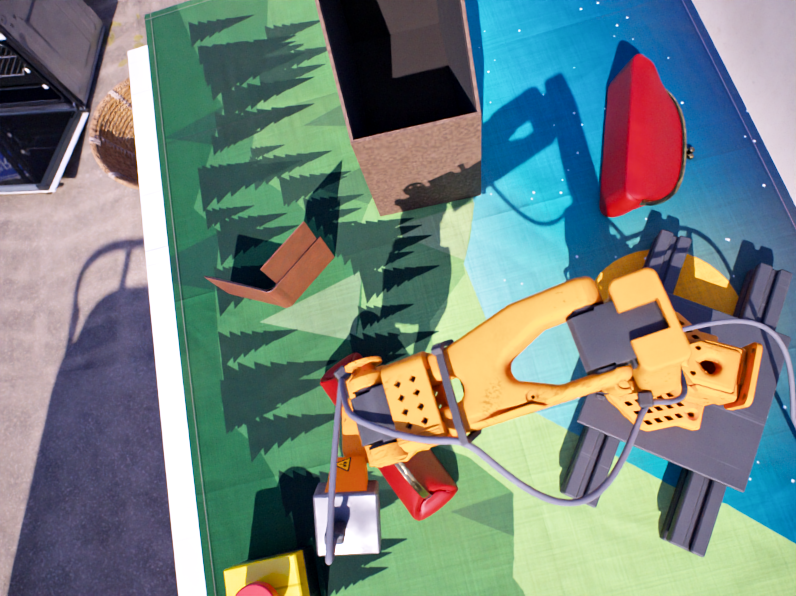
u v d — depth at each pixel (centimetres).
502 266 58.4
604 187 57.5
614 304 28.3
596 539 50.1
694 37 62.8
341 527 34.7
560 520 50.9
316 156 65.3
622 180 54.0
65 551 142.2
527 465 52.7
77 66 176.8
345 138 65.5
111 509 143.6
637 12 64.7
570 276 57.1
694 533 46.8
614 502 50.7
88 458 148.3
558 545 50.4
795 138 86.4
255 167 66.1
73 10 175.1
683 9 64.0
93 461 147.9
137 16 190.0
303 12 71.6
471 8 68.1
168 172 67.6
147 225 66.3
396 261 60.3
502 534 51.3
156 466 145.1
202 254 63.8
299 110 67.5
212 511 55.6
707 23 99.8
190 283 63.0
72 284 164.0
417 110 64.8
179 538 55.6
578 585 49.3
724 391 42.2
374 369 34.2
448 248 59.8
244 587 45.7
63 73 170.9
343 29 59.3
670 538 46.7
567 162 60.7
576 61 64.0
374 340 58.1
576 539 50.3
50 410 153.7
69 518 144.5
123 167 155.2
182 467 57.5
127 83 154.2
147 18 75.2
